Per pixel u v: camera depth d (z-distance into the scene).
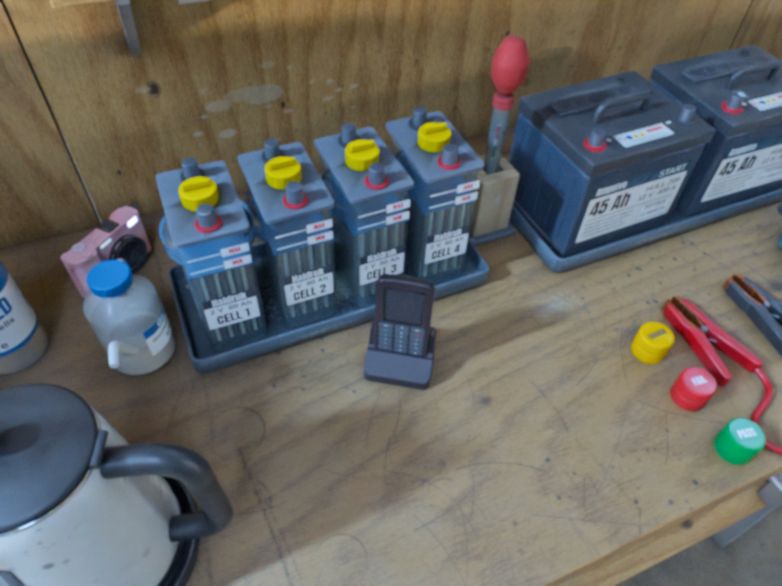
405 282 0.643
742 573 1.458
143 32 0.749
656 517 0.645
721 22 1.155
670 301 0.823
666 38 1.125
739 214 0.976
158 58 0.778
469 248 0.874
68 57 0.734
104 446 0.448
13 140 0.777
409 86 0.967
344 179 0.692
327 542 0.617
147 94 0.805
